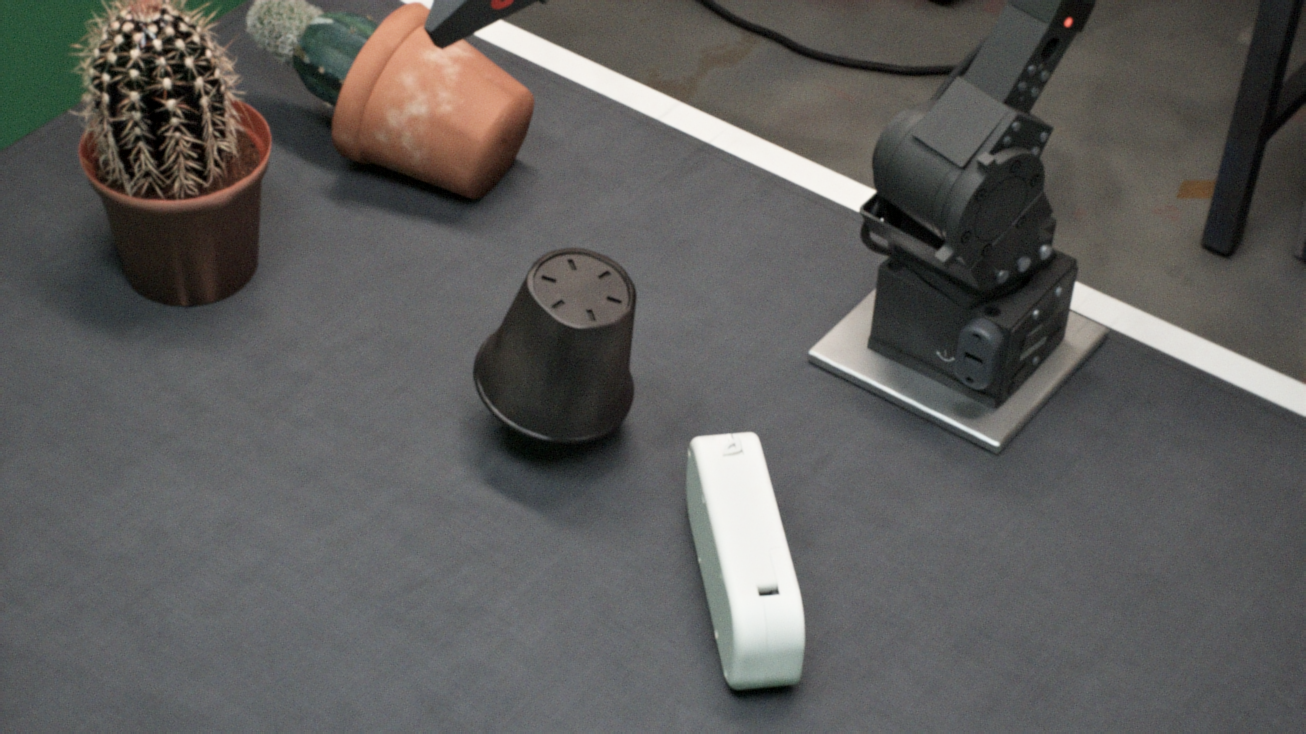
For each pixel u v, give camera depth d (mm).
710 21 3445
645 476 1444
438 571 1380
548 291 1372
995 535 1417
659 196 1651
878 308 1501
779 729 1301
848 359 1516
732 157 1687
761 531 1319
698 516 1373
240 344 1521
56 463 1436
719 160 1684
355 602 1360
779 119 3271
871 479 1449
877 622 1362
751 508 1332
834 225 1633
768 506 1333
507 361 1394
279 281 1569
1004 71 1383
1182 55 3418
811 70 3361
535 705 1308
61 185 1637
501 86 1596
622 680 1323
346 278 1574
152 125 1458
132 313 1540
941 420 1480
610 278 1390
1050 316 1491
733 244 1614
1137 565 1402
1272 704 1327
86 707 1297
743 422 1483
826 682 1327
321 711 1300
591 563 1389
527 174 1665
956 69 1457
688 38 3410
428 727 1294
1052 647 1352
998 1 3508
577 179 1662
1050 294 1472
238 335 1528
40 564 1374
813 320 1558
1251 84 2901
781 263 1601
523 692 1314
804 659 1339
